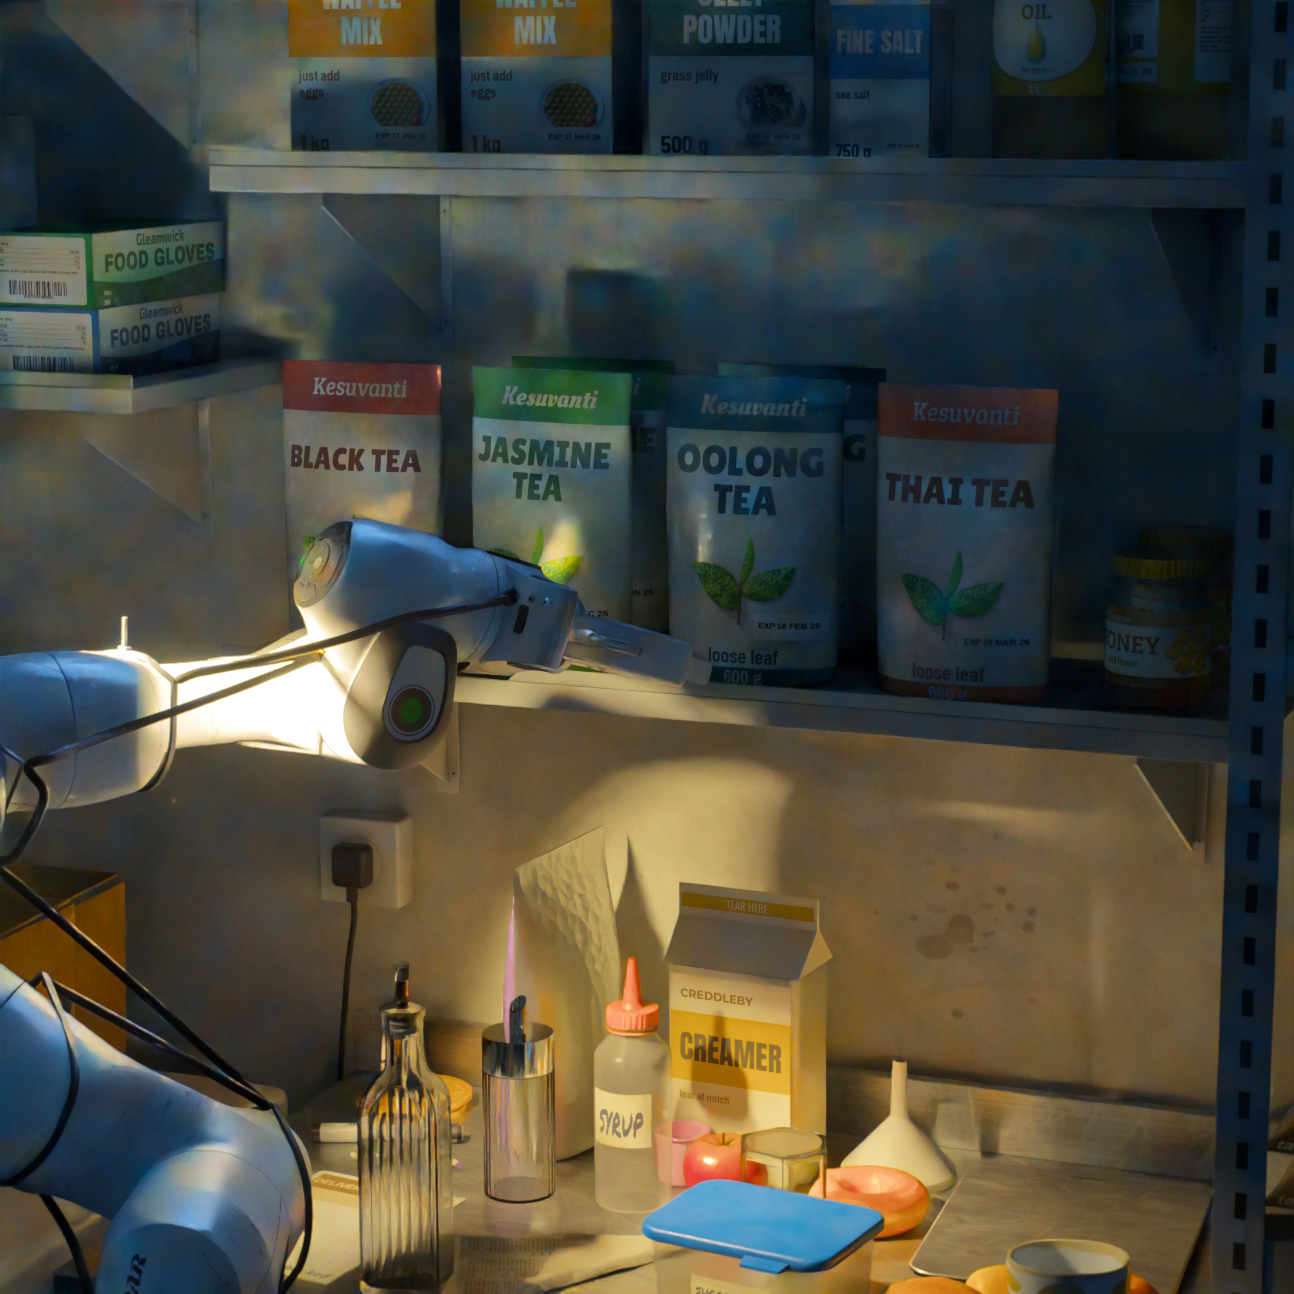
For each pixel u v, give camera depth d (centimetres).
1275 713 217.4
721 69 254.8
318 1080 306.2
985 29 263.1
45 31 296.5
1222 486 262.7
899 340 270.8
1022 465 247.4
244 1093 212.8
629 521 261.7
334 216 264.1
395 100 262.1
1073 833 273.0
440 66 261.1
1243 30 255.3
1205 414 262.1
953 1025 280.4
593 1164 276.2
